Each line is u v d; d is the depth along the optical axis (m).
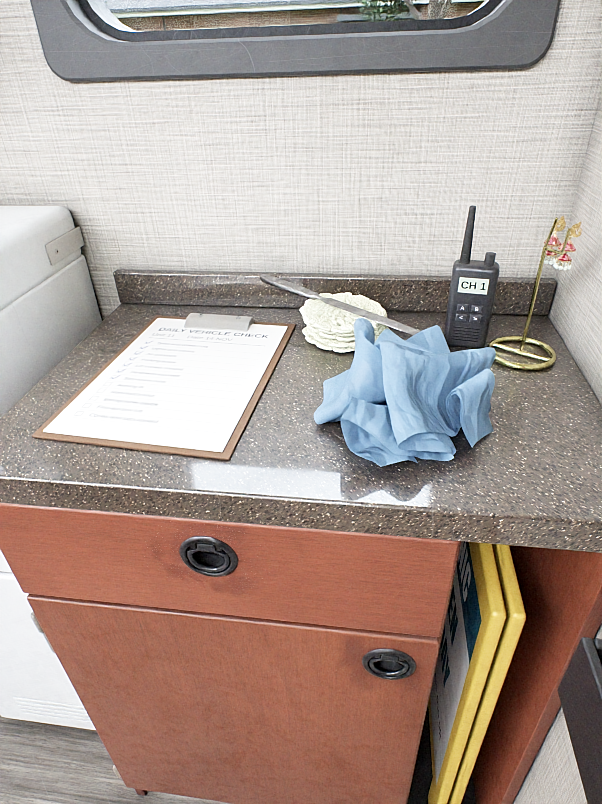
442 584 0.535
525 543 0.474
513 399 0.609
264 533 0.529
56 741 1.142
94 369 0.696
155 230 0.823
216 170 0.760
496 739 0.893
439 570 0.524
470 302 0.678
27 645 0.955
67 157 0.778
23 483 0.521
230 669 0.688
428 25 0.656
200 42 0.667
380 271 0.811
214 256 0.834
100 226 0.831
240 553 0.551
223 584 0.586
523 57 0.630
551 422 0.569
